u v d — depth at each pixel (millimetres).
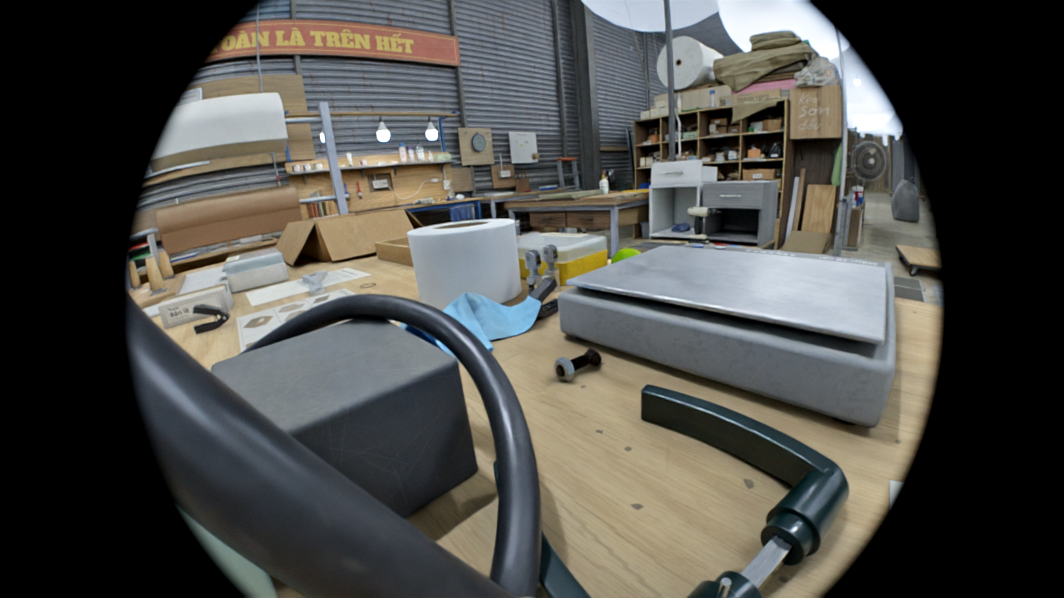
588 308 321
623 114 7298
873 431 187
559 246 559
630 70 7191
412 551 50
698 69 4572
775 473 168
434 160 4551
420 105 4414
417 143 4269
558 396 266
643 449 205
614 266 372
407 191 4388
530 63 5469
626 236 5845
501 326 392
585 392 268
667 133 4837
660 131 4724
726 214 2694
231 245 3136
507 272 488
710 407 200
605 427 228
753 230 2579
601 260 591
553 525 163
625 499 173
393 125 4239
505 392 171
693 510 161
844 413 190
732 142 4432
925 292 2357
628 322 292
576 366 286
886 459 164
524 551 114
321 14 3406
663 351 275
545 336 372
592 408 248
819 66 3266
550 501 177
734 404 235
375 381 158
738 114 3940
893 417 193
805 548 116
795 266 314
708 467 186
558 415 244
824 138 3600
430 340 384
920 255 2864
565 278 538
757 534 143
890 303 243
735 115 3964
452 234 439
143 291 828
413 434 165
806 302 230
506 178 5448
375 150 4178
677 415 212
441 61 4381
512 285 501
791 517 126
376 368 171
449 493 187
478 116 5035
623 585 132
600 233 6419
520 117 5519
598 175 6454
